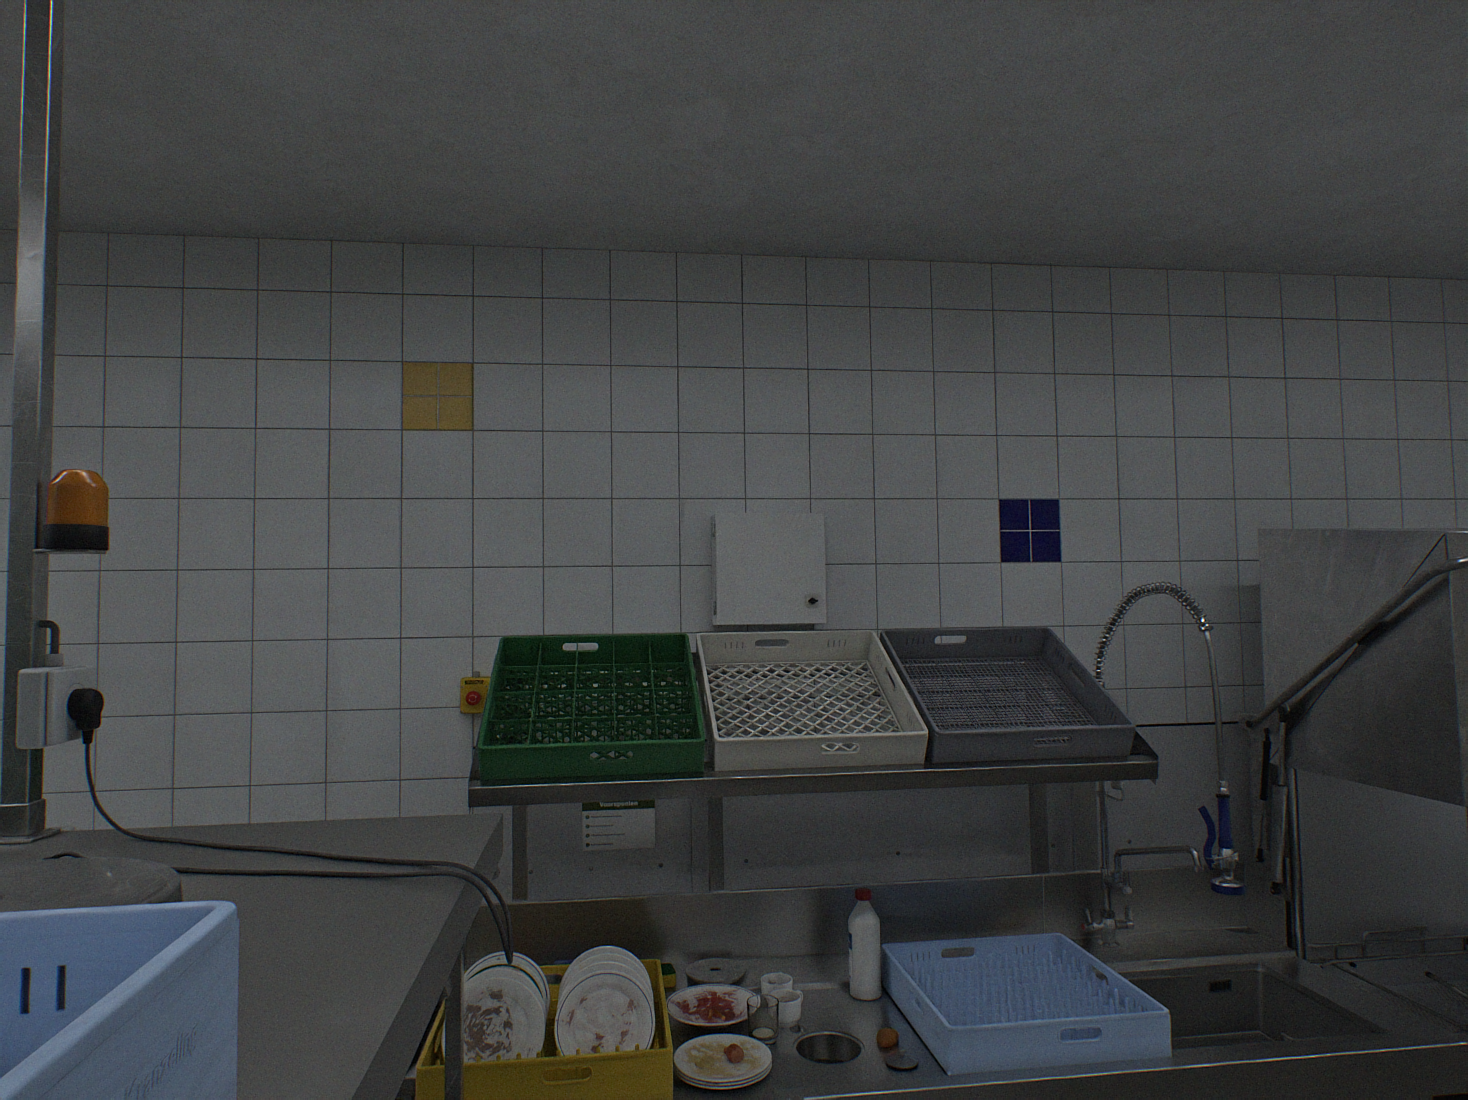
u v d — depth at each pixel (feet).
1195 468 9.901
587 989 6.540
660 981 7.271
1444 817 8.944
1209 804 9.649
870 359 9.522
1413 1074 6.625
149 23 5.616
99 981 1.518
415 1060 6.816
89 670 3.706
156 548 8.530
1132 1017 6.555
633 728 7.511
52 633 3.599
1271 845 8.616
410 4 5.477
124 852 3.287
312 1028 1.864
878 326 9.546
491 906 2.833
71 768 8.327
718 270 9.366
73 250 8.595
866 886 8.683
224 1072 1.496
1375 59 6.181
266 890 2.806
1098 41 5.938
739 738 6.916
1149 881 9.040
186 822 8.422
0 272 8.503
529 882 8.734
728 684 8.176
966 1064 6.387
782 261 9.457
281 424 8.737
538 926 8.285
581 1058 6.063
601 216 8.458
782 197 8.123
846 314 9.510
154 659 8.470
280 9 5.504
